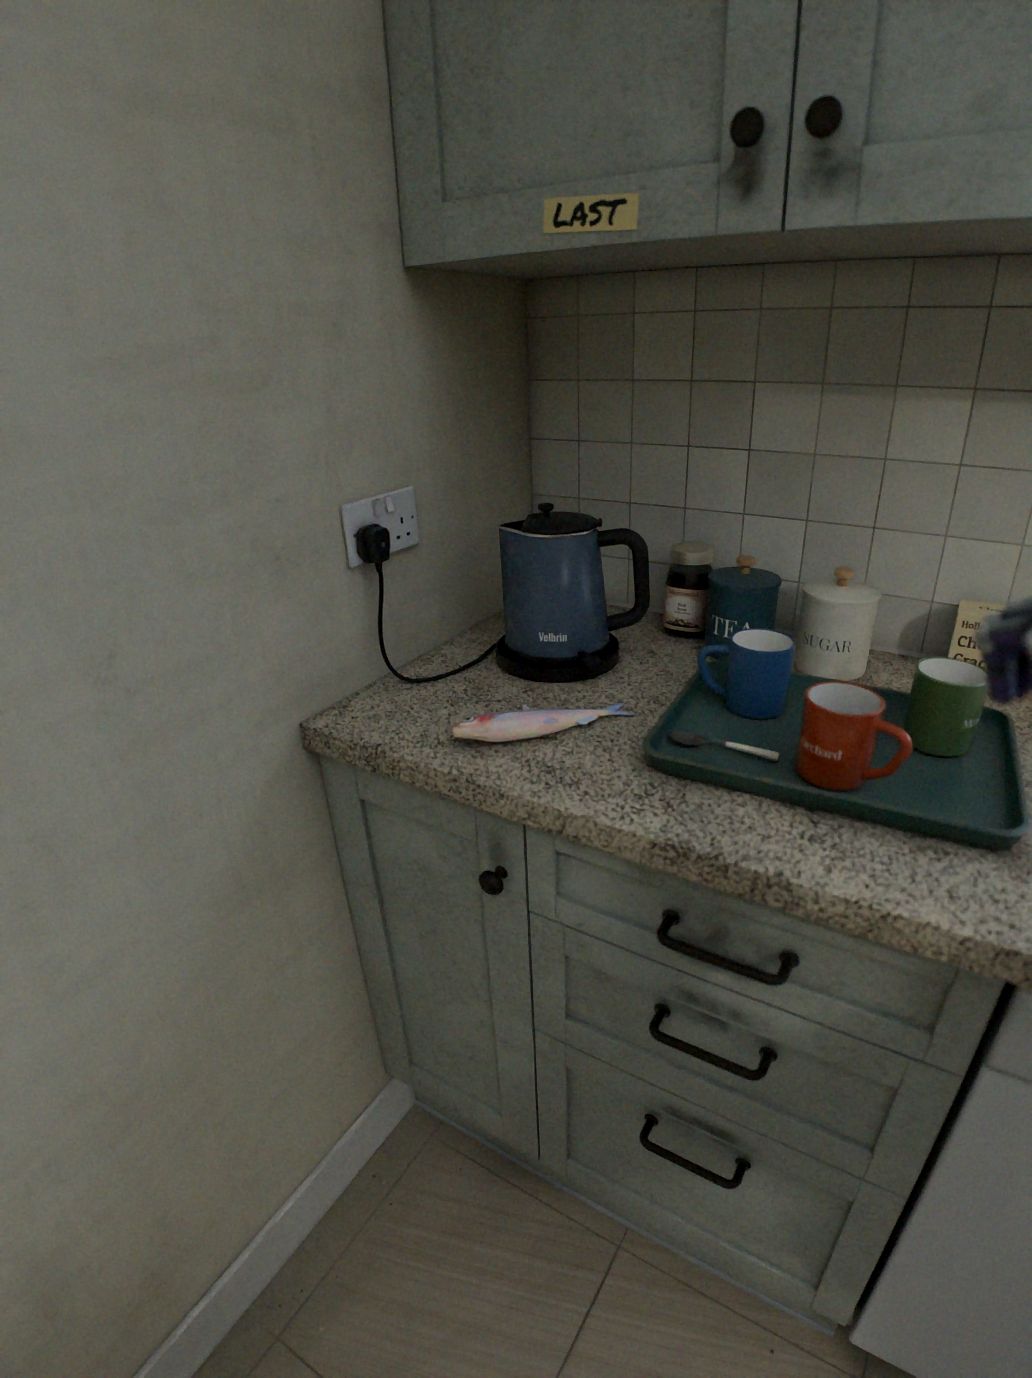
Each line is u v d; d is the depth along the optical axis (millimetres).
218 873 878
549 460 1274
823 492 1057
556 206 788
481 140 807
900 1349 869
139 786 759
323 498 898
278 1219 1095
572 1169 1100
